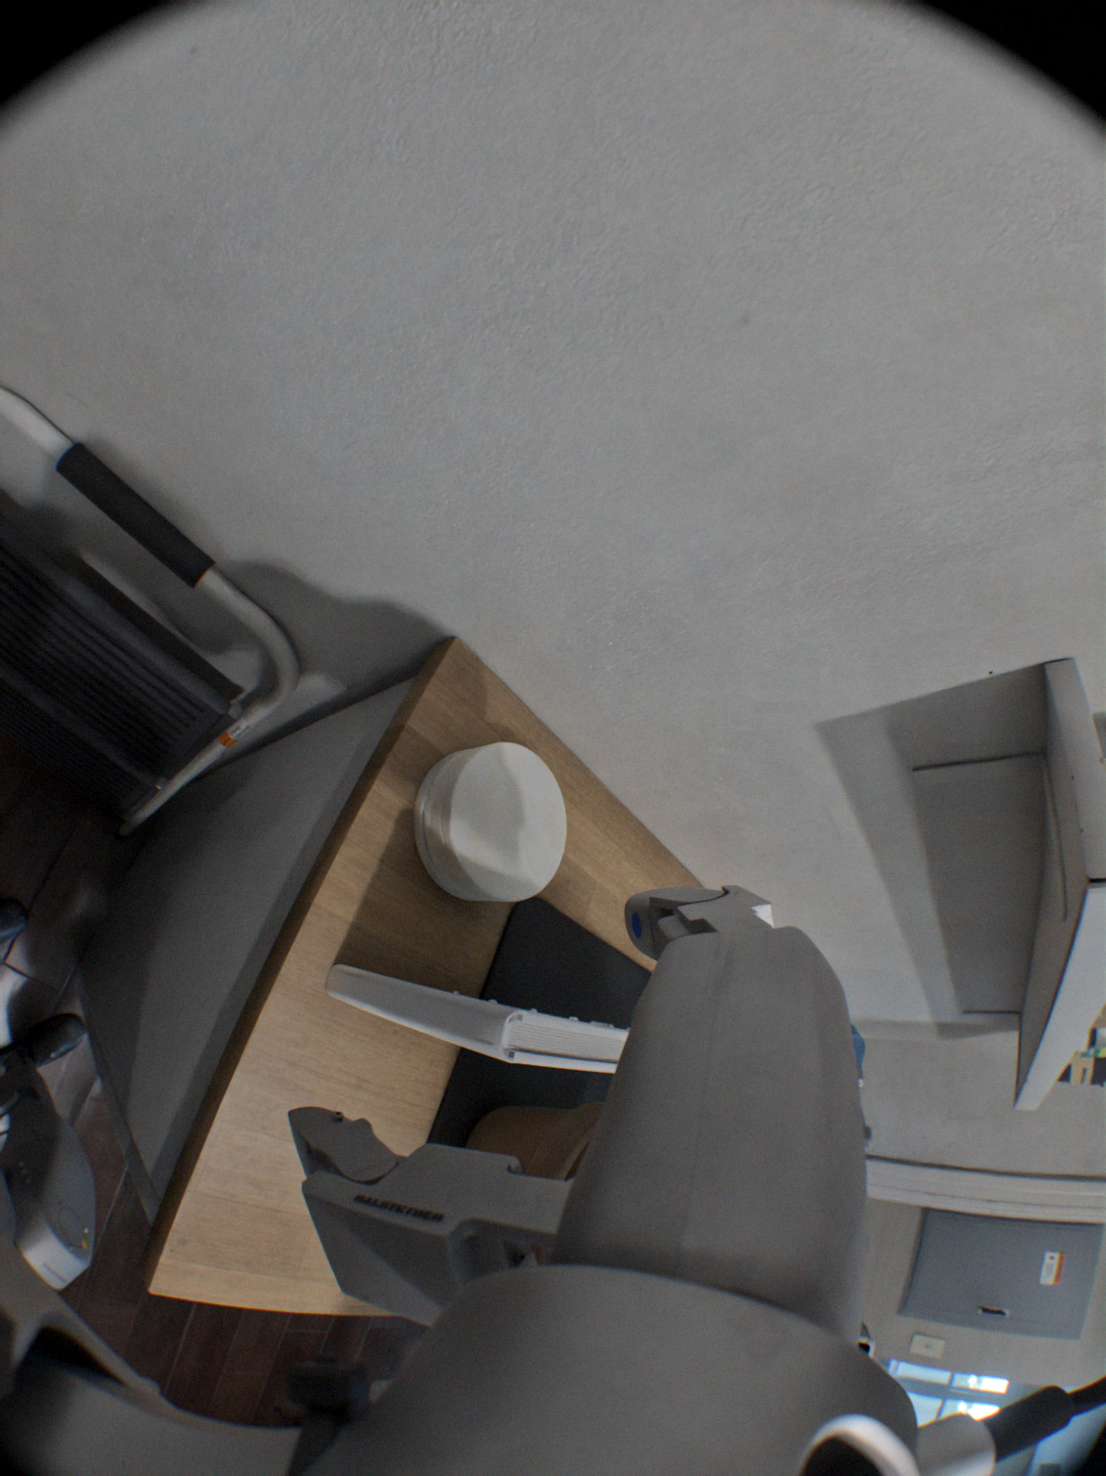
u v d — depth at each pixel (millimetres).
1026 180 86
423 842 343
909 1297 1269
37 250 180
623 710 409
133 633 432
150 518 355
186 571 382
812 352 175
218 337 232
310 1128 111
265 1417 835
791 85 94
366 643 439
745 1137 59
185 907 507
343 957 304
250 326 225
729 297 168
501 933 392
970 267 122
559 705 429
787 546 255
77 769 664
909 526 220
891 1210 1507
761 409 203
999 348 141
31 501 394
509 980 387
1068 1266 1001
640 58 99
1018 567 209
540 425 243
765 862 529
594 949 458
